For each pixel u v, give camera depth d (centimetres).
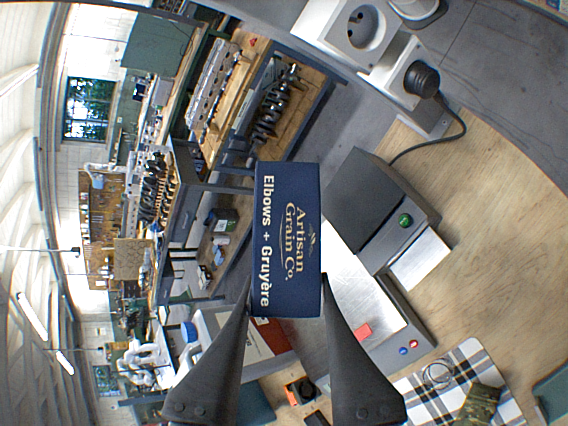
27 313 213.3
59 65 240.8
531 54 60.0
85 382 536.4
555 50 47.6
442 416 29.3
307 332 52.5
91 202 441.0
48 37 170.3
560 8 30.8
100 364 619.4
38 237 372.9
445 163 35.7
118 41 271.7
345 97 156.2
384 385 8.9
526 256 24.3
